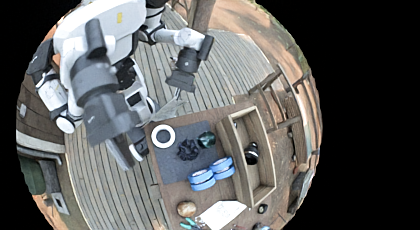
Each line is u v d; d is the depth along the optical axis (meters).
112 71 0.173
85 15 0.122
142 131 1.277
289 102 1.413
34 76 0.139
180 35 0.326
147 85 1.592
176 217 0.560
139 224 1.172
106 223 1.134
